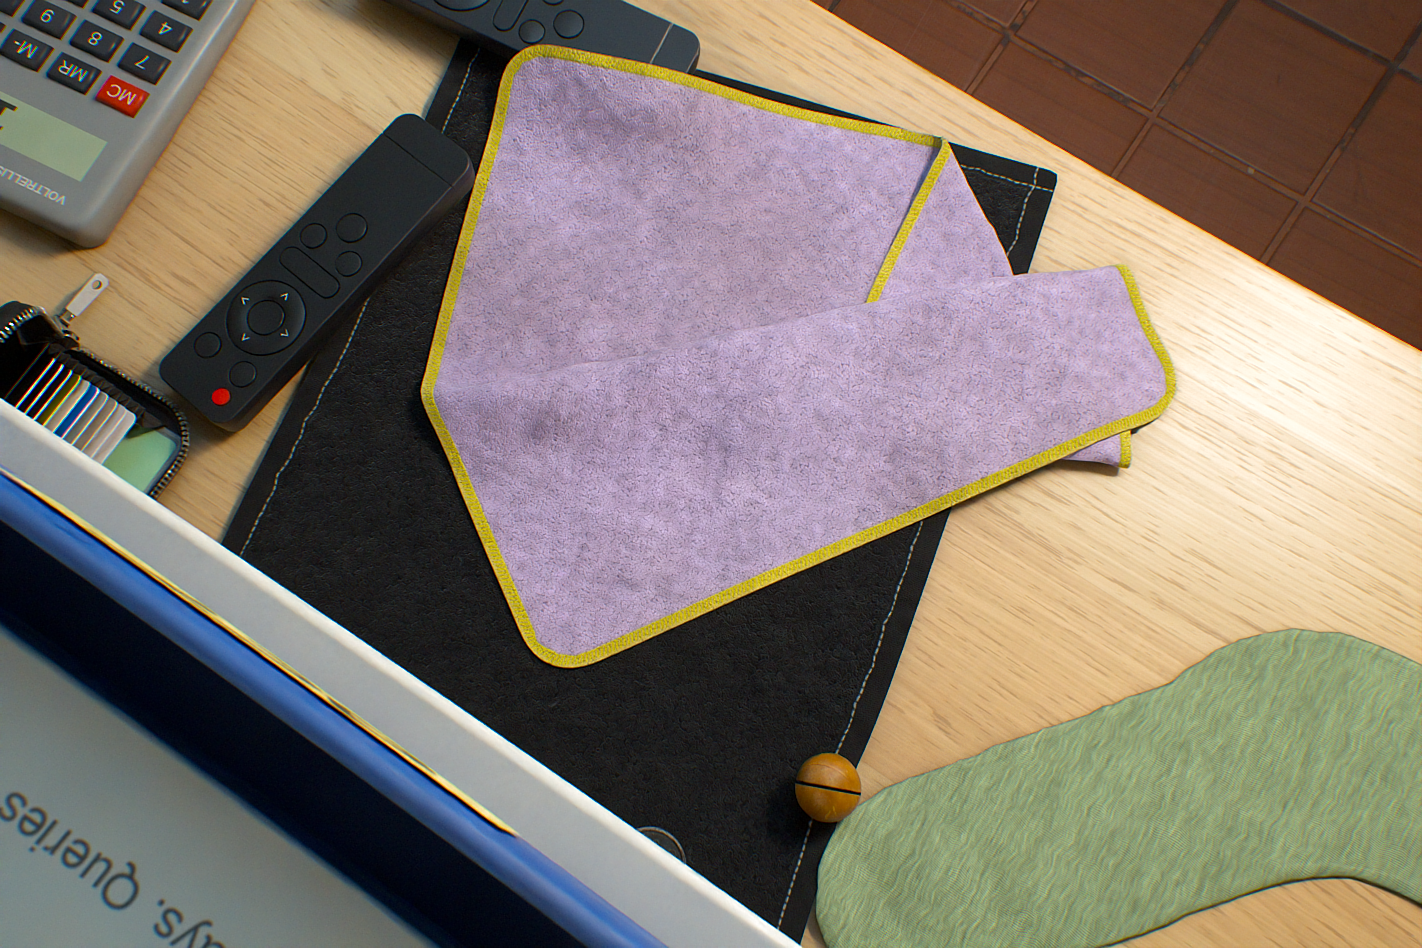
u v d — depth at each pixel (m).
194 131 0.664
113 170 0.640
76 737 0.181
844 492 0.616
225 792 0.179
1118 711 0.598
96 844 0.178
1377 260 1.443
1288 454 0.627
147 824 0.178
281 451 0.623
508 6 0.653
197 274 0.648
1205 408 0.632
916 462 0.614
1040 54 1.501
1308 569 0.615
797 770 0.590
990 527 0.620
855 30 0.676
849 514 0.614
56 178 0.638
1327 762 0.594
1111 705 0.600
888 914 0.579
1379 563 0.616
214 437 0.630
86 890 0.177
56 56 0.654
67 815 0.179
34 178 0.638
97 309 0.644
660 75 0.640
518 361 0.631
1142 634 0.609
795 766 0.591
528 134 0.654
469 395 0.613
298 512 0.617
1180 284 0.646
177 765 0.180
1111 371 0.629
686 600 0.605
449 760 0.201
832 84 0.670
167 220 0.654
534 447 0.616
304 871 0.177
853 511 0.614
